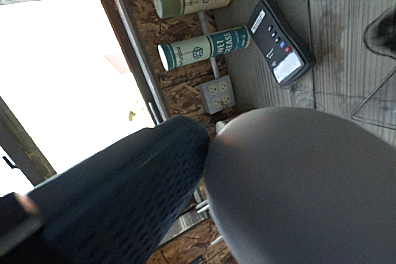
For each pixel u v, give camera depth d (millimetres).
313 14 261
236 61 492
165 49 333
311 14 263
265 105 451
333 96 282
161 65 480
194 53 359
